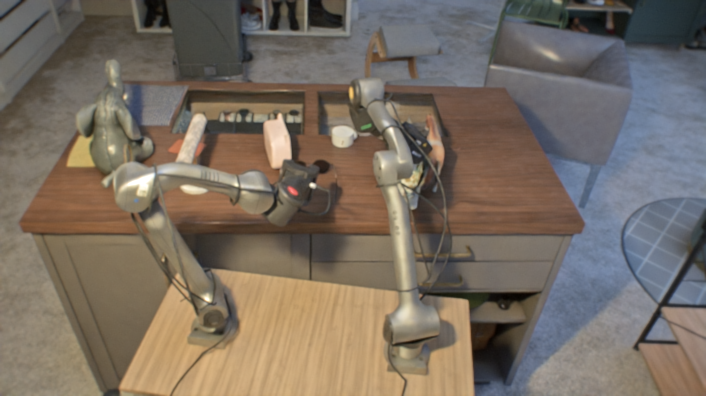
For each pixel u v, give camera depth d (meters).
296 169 1.230
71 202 1.444
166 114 1.818
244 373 1.187
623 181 3.196
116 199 0.938
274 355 1.227
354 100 1.271
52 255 1.472
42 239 1.434
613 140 2.677
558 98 2.645
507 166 1.667
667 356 2.167
